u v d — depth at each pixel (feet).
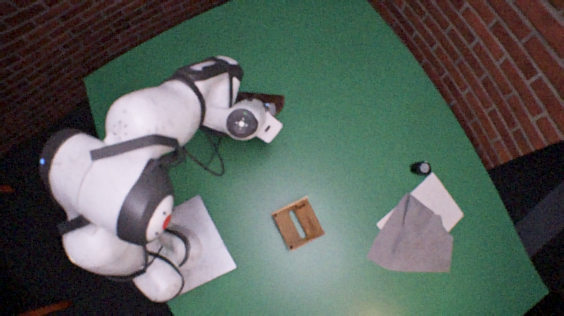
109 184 1.102
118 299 5.437
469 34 2.896
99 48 5.384
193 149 3.509
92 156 1.125
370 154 3.508
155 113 1.294
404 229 3.264
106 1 4.484
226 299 3.082
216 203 3.352
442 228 3.263
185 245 2.744
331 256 3.213
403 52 3.885
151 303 5.451
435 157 3.505
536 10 2.034
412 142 3.551
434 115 3.649
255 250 3.226
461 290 3.077
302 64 3.804
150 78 3.752
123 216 1.086
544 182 6.129
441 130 3.597
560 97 2.163
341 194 3.388
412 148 3.532
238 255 3.209
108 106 3.653
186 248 2.740
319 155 3.501
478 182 3.424
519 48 2.346
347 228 3.291
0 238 5.659
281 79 3.746
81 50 5.118
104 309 5.358
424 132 3.587
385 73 3.790
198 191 3.384
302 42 3.893
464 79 3.347
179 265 2.693
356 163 3.480
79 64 5.403
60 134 1.162
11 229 5.723
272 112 2.906
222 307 3.057
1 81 4.478
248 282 3.135
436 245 3.227
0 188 5.517
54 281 5.454
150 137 1.256
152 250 2.011
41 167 1.107
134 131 1.240
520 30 2.246
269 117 2.634
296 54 3.842
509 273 3.106
